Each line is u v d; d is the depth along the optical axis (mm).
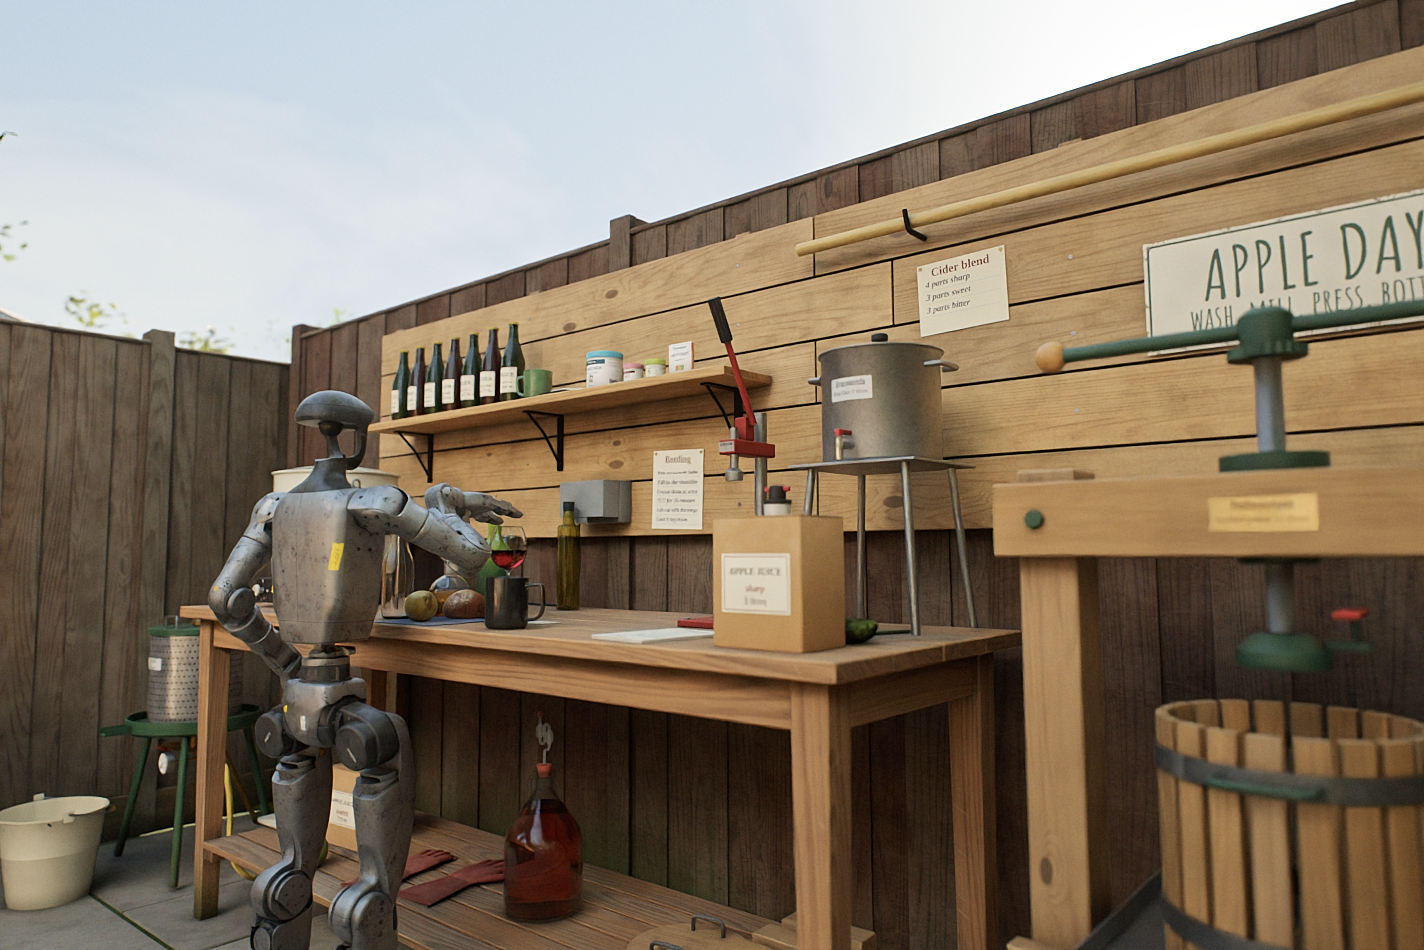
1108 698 1729
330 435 1825
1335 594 1518
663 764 2428
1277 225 1545
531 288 2907
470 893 2183
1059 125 1859
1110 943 1211
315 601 1735
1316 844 1003
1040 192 1750
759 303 2249
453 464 3021
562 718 2688
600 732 2585
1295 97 1547
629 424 2511
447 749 3045
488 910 2079
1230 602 1609
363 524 1745
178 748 3134
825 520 1435
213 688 2638
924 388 1664
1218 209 1612
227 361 3715
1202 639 1639
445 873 2329
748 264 2278
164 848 3229
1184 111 1710
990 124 1947
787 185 2276
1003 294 1850
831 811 1308
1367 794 993
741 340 2278
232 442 3718
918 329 1970
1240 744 1058
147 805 3403
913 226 1922
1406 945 985
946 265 1933
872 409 1648
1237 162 1597
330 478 1789
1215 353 1611
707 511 2315
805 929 1317
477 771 2927
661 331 2454
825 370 1731
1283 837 1017
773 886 2184
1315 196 1520
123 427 3426
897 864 1990
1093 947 1170
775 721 1381
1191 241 1629
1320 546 1061
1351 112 1438
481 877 2238
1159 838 1659
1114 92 1787
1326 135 1515
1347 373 1477
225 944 2429
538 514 2732
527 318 2820
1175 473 1631
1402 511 1015
